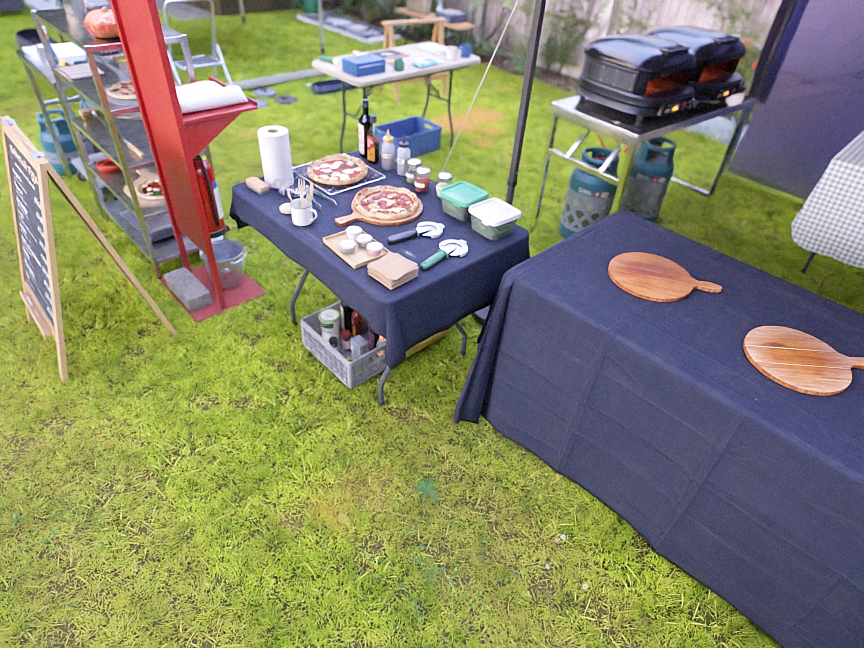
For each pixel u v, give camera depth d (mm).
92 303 2868
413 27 7713
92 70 2372
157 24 2040
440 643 1688
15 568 1798
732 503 1646
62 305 2853
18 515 1939
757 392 1580
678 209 4102
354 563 1860
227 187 3963
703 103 3367
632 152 2936
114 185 3084
